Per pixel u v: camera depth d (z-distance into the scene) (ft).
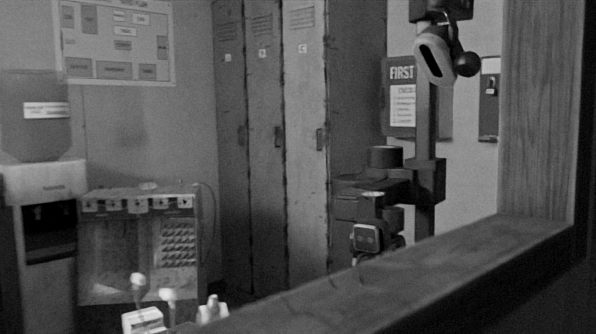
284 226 8.763
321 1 7.625
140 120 8.878
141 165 8.957
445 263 1.158
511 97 1.611
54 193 6.829
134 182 8.886
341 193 2.972
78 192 7.059
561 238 1.442
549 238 1.372
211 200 10.096
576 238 1.545
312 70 7.906
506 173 1.649
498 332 1.317
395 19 8.607
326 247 8.096
